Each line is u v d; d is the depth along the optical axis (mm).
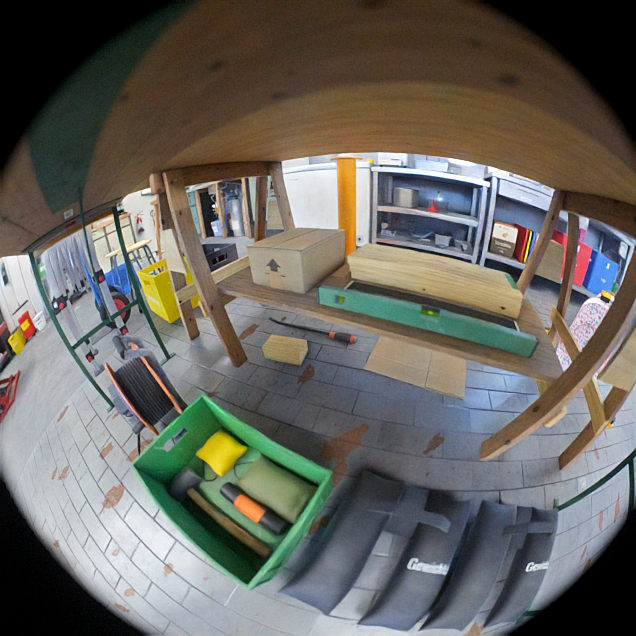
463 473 448
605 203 154
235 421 466
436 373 765
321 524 386
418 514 289
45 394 519
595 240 1024
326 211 2010
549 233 467
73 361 803
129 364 460
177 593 137
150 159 253
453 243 1905
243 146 484
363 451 554
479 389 685
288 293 677
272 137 440
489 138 263
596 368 189
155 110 101
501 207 1648
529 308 571
